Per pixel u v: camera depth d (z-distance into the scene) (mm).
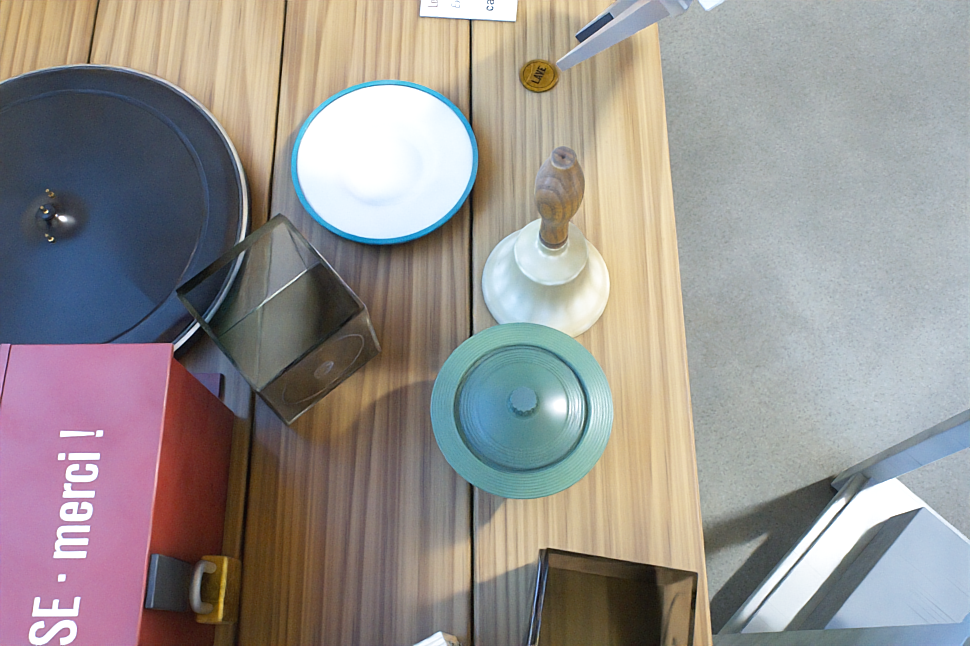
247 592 510
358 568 513
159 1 652
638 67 624
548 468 469
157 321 545
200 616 443
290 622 504
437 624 502
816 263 1540
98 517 402
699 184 1596
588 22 637
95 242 564
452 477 530
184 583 431
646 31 634
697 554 512
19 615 388
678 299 565
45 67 634
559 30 635
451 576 511
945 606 1110
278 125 614
